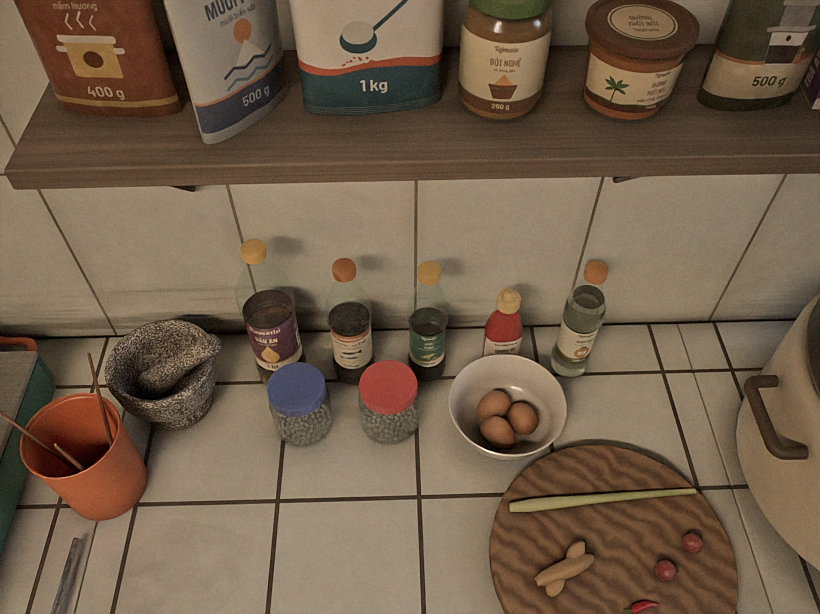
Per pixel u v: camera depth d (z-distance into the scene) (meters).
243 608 0.905
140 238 1.006
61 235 0.996
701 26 0.777
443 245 1.036
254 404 1.097
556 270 1.087
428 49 0.664
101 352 1.159
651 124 0.697
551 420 1.036
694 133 0.688
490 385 1.086
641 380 1.125
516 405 1.043
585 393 1.110
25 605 0.906
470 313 1.163
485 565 0.941
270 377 1.005
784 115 0.707
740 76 0.678
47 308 1.120
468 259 1.062
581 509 0.958
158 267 1.054
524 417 1.023
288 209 0.972
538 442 1.026
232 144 0.677
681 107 0.715
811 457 0.824
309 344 1.169
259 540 0.962
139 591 0.918
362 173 0.670
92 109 0.700
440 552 0.952
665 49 0.627
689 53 0.778
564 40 0.786
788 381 0.863
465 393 1.065
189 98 0.725
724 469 1.028
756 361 1.148
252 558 0.946
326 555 0.949
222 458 1.039
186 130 0.691
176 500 0.998
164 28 0.760
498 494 1.004
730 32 0.655
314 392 0.989
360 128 0.693
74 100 0.695
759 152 0.670
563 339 1.071
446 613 0.902
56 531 0.969
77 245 1.013
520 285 1.112
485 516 0.983
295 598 0.913
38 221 0.974
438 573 0.934
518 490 0.976
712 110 0.712
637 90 0.664
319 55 0.653
